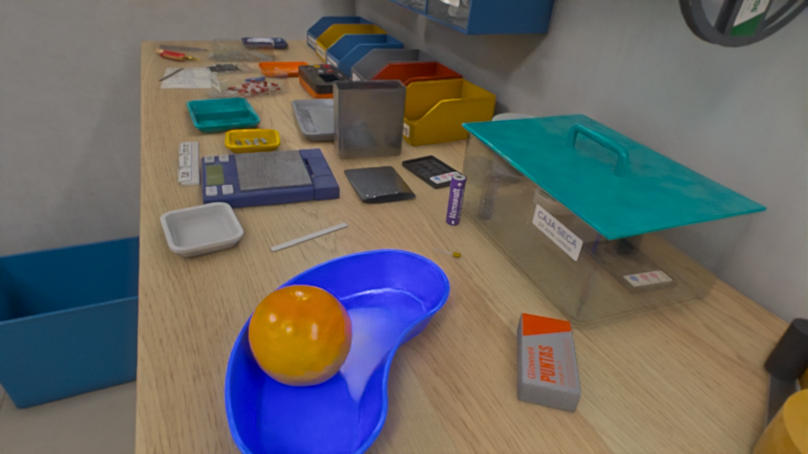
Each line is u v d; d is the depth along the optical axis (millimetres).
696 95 562
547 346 425
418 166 764
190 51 1244
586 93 709
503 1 700
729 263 558
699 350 467
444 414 386
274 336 355
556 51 751
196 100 902
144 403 377
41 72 1291
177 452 346
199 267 519
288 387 395
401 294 501
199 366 410
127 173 1498
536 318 454
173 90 987
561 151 556
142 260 523
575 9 705
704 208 461
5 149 1347
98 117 1392
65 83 1322
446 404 394
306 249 560
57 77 1309
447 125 844
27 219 1457
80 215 1508
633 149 576
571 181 492
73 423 1353
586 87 707
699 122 564
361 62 1091
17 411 1375
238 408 343
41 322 1256
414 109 919
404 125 843
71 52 1293
